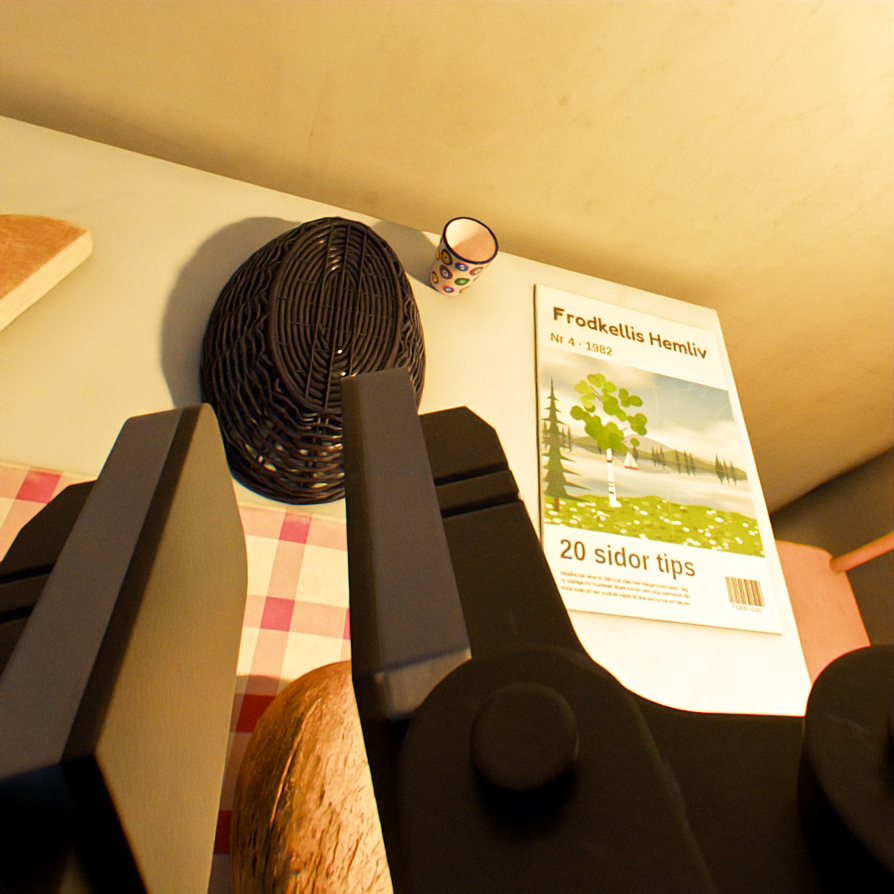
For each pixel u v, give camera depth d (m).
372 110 0.591
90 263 0.511
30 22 0.522
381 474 0.055
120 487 0.055
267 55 0.549
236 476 0.464
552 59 0.560
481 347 0.613
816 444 1.094
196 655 0.054
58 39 0.533
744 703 0.515
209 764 0.053
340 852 0.291
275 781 0.307
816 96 0.595
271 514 0.455
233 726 0.382
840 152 0.643
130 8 0.516
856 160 0.651
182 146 0.614
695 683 0.508
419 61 0.557
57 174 0.544
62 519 0.058
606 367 0.654
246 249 0.574
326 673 0.345
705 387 0.693
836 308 0.825
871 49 0.562
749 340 0.870
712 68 0.571
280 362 0.458
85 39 0.534
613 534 0.550
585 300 0.697
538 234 0.713
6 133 0.547
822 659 0.891
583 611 0.504
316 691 0.333
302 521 0.460
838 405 1.002
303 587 0.438
